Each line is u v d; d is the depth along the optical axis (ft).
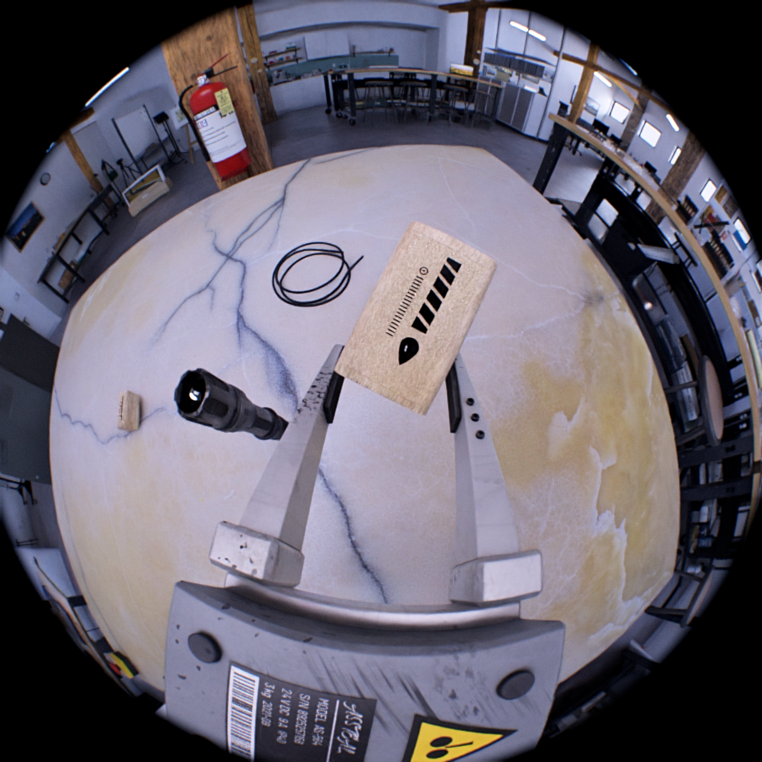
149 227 5.696
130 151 3.460
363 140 6.419
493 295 1.044
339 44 5.053
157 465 0.826
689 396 1.982
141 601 0.539
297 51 5.135
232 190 1.466
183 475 0.819
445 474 0.824
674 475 0.690
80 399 0.932
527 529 0.739
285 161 6.047
